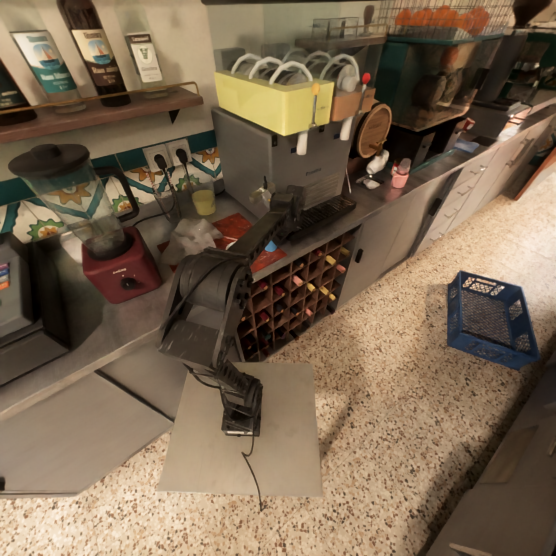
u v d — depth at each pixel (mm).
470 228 2438
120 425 946
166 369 935
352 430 1306
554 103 2102
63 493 997
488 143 1556
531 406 1216
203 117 987
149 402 1003
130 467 1217
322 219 1019
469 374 1490
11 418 626
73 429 796
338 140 898
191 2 771
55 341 612
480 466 1196
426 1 1215
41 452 770
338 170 1000
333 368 1529
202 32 829
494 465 1068
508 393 1415
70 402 716
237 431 631
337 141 898
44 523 1090
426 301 1857
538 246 2244
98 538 1056
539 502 714
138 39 647
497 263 2109
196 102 770
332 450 1249
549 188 2921
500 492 873
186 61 850
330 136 862
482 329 1684
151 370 882
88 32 589
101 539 1054
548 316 1751
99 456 990
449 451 1238
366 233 1239
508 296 1804
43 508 1123
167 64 825
